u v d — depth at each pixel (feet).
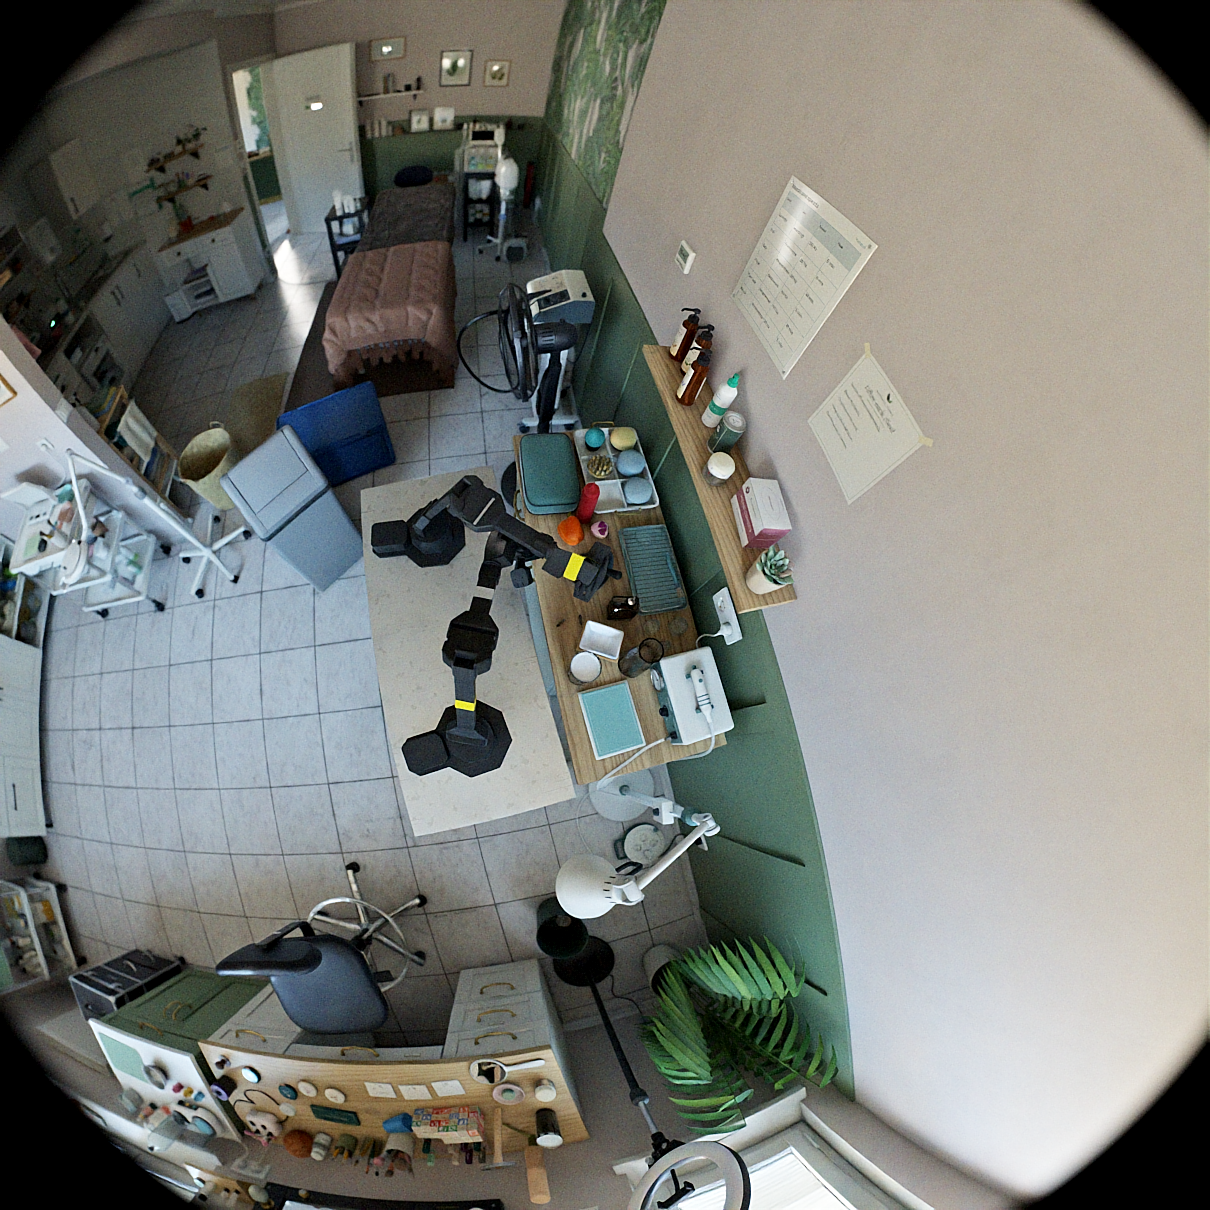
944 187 1.102
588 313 5.704
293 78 4.288
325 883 4.500
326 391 7.416
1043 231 0.784
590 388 7.258
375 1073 1.988
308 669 5.617
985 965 1.227
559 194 8.364
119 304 4.695
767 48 1.467
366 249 6.633
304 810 4.838
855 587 2.426
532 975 4.140
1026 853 1.211
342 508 5.225
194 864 3.845
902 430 1.882
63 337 3.260
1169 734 0.638
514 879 5.246
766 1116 1.962
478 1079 2.217
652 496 4.866
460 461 7.500
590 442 4.741
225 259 6.347
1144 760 0.730
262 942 2.143
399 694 3.544
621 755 3.795
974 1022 1.118
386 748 5.530
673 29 2.147
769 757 3.538
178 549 5.548
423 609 3.875
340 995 2.483
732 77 1.922
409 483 4.304
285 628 5.725
